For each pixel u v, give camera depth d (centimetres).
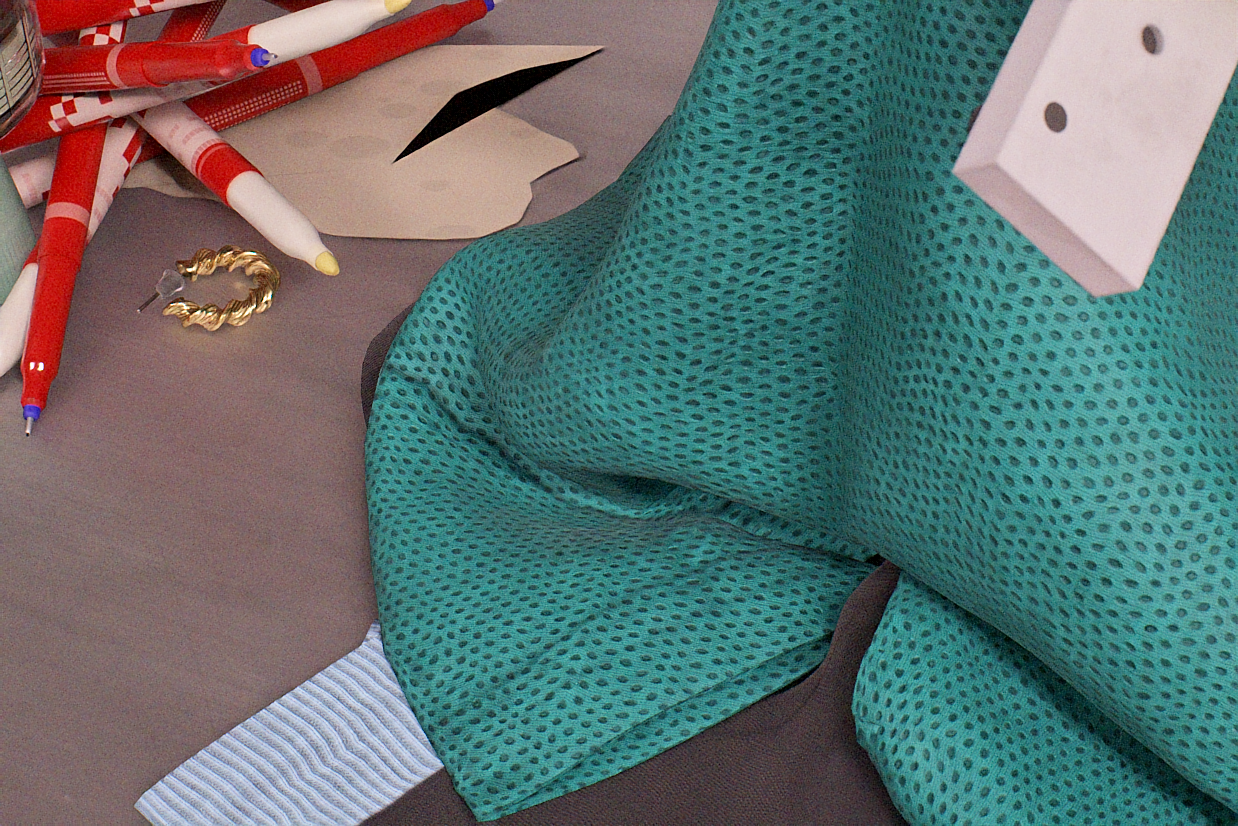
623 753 46.8
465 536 49.9
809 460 46.5
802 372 45.7
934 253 41.7
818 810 44.4
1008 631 43.0
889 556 44.5
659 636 47.3
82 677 50.1
